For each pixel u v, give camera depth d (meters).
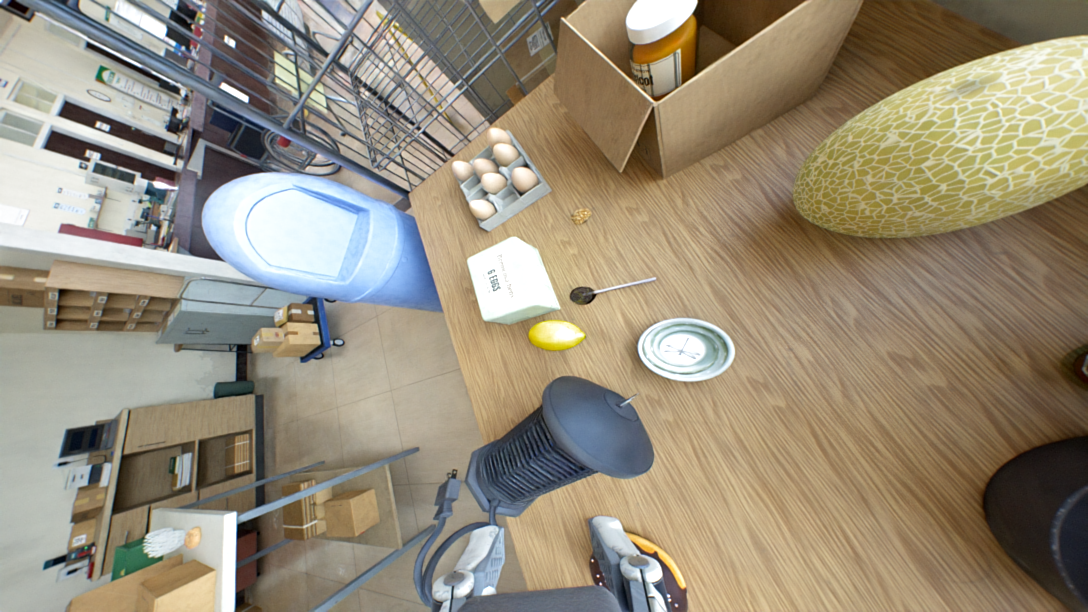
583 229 0.406
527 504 0.326
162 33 6.095
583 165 0.421
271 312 2.535
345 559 1.893
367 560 1.771
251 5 5.363
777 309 0.279
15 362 2.348
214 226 0.583
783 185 0.291
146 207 5.863
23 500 2.095
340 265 0.757
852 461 0.239
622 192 0.383
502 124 0.527
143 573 1.048
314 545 2.121
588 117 0.333
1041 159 0.143
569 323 0.359
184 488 2.514
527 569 0.379
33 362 2.412
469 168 0.503
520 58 0.778
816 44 0.228
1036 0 0.216
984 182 0.155
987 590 0.198
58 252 1.723
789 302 0.275
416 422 1.710
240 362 3.488
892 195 0.178
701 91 0.243
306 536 1.655
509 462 0.293
